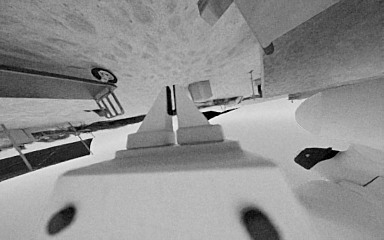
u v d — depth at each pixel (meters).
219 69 1.391
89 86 0.734
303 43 0.488
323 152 0.222
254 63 1.418
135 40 0.605
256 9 0.194
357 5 0.359
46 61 0.637
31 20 0.404
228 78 2.012
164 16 0.492
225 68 1.396
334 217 0.125
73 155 4.636
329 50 0.440
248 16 0.206
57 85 0.628
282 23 0.250
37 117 2.251
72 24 0.448
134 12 0.447
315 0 0.203
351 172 0.186
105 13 0.429
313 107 0.103
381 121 0.070
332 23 0.409
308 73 0.515
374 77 0.388
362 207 0.127
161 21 0.515
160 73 1.150
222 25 0.618
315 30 0.447
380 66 0.371
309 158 0.238
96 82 0.712
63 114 2.477
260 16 0.213
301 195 0.157
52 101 1.396
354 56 0.402
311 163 0.233
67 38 0.510
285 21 0.245
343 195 0.147
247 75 2.066
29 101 1.239
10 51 0.521
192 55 0.896
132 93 1.767
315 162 0.227
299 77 0.547
